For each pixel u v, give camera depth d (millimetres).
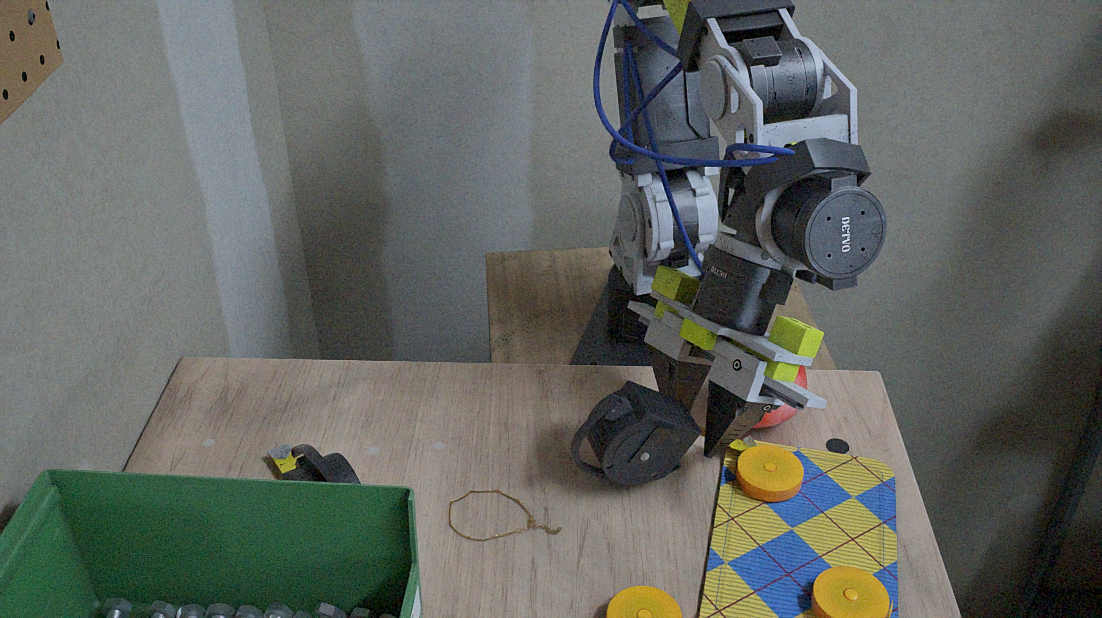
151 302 907
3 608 630
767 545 778
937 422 1516
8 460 686
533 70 1235
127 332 861
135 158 870
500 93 1253
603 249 1225
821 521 797
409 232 1368
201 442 875
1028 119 1246
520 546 784
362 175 1323
